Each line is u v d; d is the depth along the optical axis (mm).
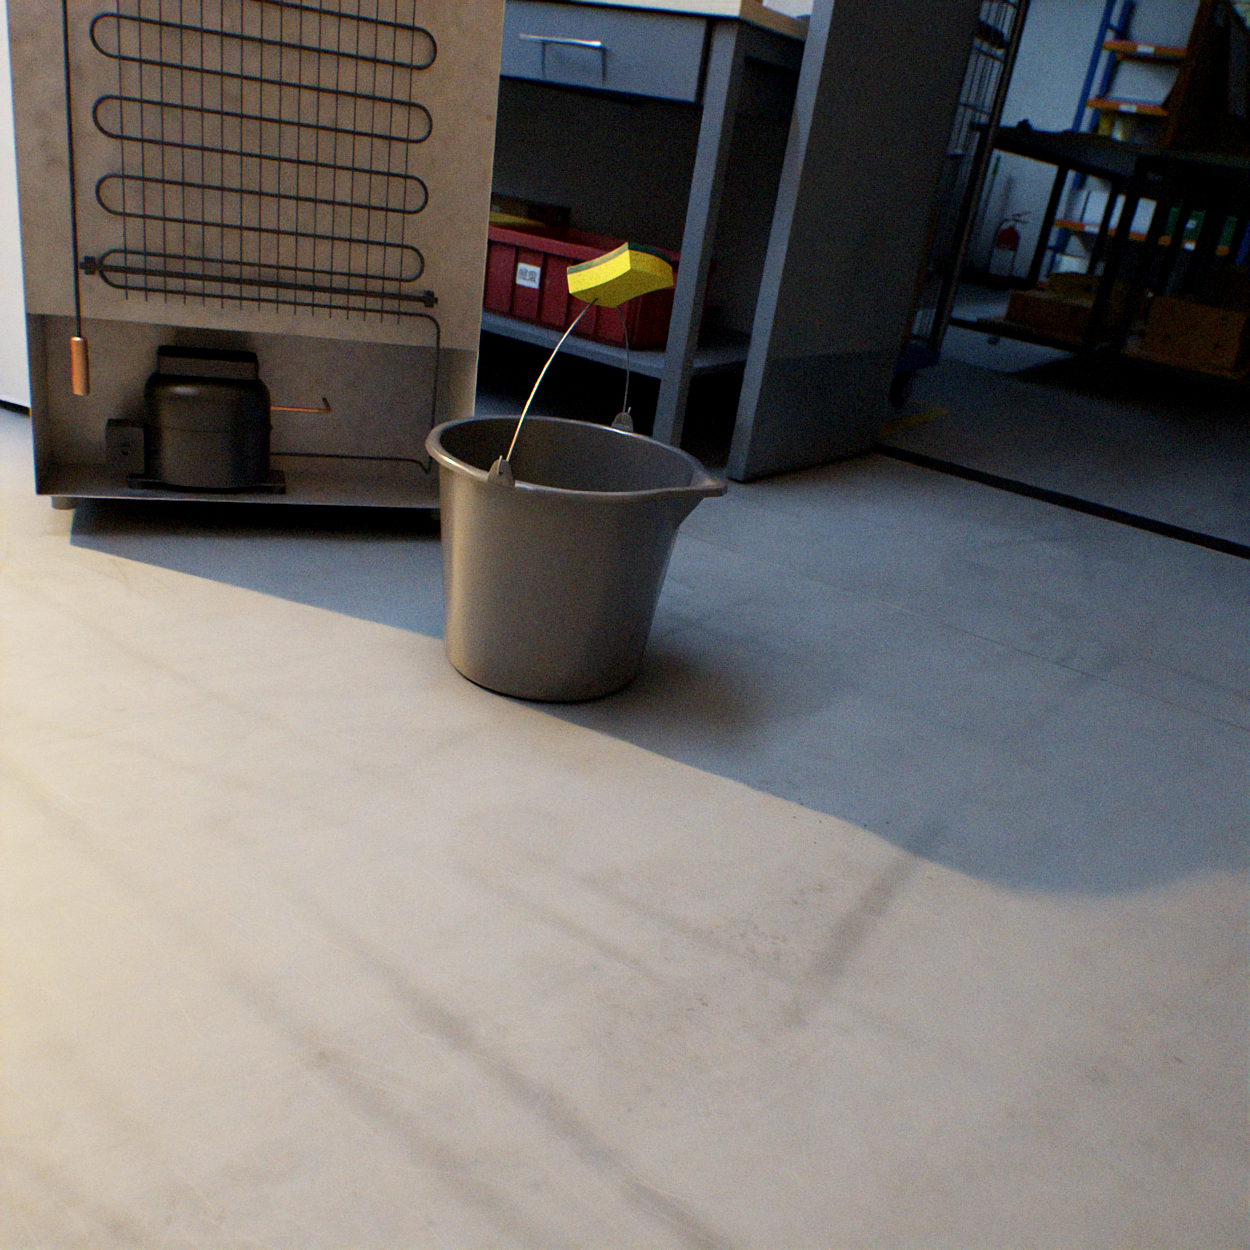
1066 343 3973
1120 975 942
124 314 1379
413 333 1504
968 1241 682
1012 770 1250
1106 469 2789
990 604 1743
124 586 1342
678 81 1846
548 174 2839
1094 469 2768
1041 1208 712
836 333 2226
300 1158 666
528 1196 665
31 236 1317
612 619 1196
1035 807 1181
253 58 1326
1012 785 1218
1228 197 5507
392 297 1459
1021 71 7418
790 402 2183
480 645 1211
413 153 1422
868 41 1943
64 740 1028
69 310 1358
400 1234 631
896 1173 720
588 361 2909
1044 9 7250
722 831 1051
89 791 963
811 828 1079
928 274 7398
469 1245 631
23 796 943
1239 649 1725
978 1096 792
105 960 787
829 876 1010
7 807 927
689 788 1113
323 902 877
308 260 1427
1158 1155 767
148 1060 715
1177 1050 867
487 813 1021
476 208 1472
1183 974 956
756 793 1123
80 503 1565
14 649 1166
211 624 1285
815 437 2314
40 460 1460
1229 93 3805
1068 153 4445
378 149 1407
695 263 1926
